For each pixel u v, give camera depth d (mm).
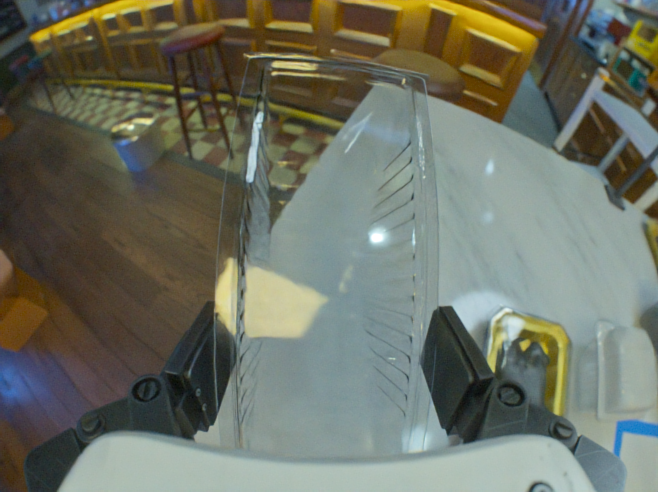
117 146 1311
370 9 999
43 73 3182
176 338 1012
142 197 1394
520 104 2283
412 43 1060
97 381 855
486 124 512
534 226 371
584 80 1572
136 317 1038
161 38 1511
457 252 340
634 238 379
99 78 2139
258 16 1207
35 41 1882
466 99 1171
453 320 90
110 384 862
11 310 746
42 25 1587
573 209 401
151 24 1416
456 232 356
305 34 1225
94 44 1728
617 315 288
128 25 1459
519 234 361
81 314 1004
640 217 418
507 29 796
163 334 1014
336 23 1107
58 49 1880
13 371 757
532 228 369
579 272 329
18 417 642
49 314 971
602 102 596
